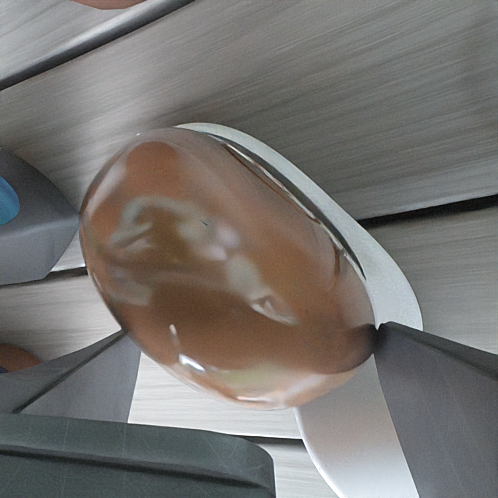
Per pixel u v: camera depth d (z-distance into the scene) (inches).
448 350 3.76
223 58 7.07
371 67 6.42
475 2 5.95
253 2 6.76
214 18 6.99
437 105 6.28
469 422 3.44
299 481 8.54
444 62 6.16
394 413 4.77
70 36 7.96
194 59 7.24
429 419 4.03
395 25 6.24
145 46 7.49
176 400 9.14
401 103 6.40
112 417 5.14
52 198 8.52
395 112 6.44
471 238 6.51
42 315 9.99
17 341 10.55
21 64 8.50
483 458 3.33
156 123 7.73
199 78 7.27
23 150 8.98
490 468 3.27
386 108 6.47
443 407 3.78
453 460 3.72
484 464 3.33
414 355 4.20
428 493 4.23
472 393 3.37
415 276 6.86
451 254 6.63
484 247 6.49
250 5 6.78
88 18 7.75
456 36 6.07
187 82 7.36
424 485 4.28
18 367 9.80
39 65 8.53
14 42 8.43
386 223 7.12
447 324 6.89
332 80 6.61
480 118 6.17
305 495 8.58
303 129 6.89
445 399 3.73
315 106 6.76
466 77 6.12
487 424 3.24
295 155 7.02
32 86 8.51
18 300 10.17
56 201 8.52
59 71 8.21
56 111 8.44
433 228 6.62
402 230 6.77
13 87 8.70
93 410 4.52
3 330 10.64
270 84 6.91
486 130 6.18
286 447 8.49
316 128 6.82
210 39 7.08
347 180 6.84
